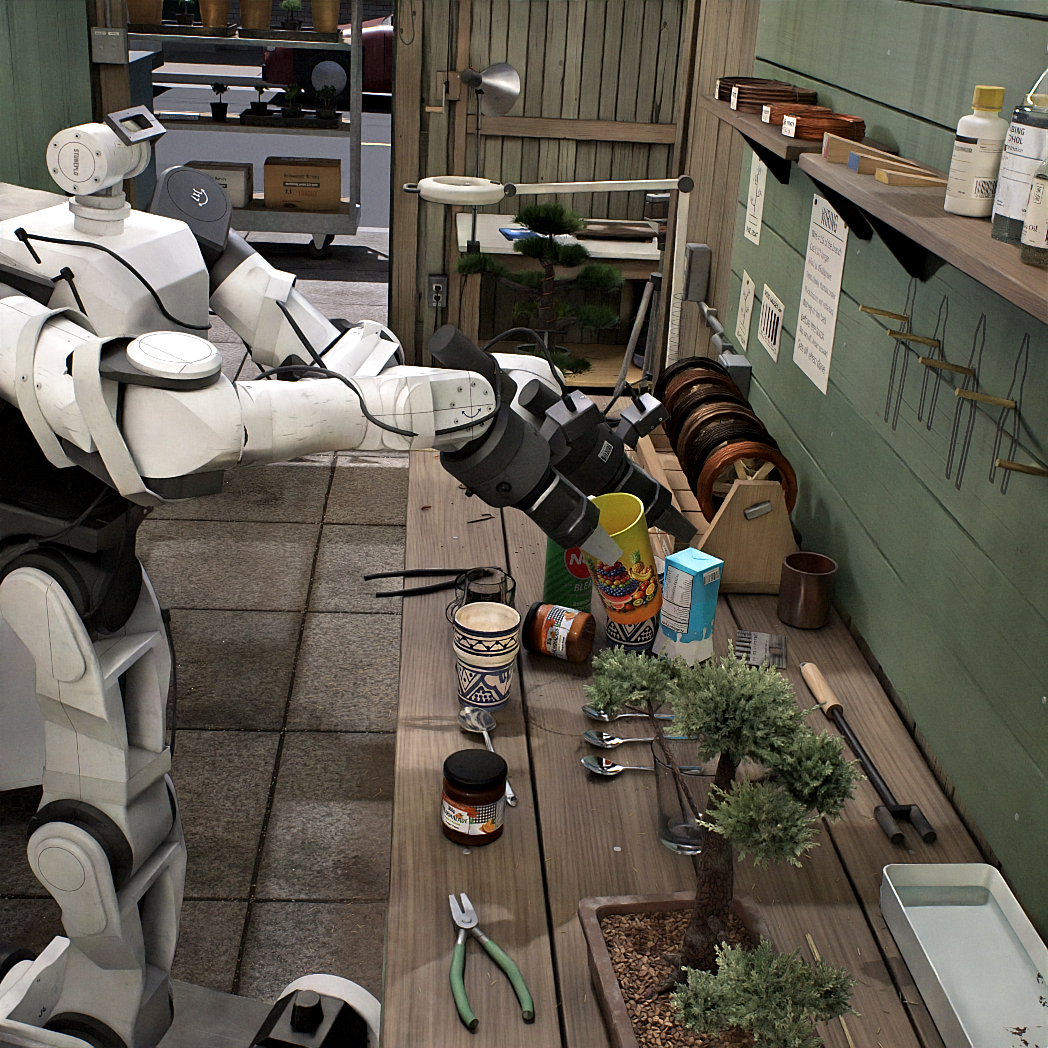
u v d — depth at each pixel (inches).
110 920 66.81
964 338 60.41
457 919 49.84
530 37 195.52
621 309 212.11
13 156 160.44
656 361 141.90
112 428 44.18
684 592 66.64
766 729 38.33
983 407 58.17
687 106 130.05
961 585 60.02
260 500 174.11
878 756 62.59
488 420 50.03
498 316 211.32
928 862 55.34
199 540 162.01
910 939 48.72
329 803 114.58
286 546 161.76
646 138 200.23
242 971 95.46
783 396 90.56
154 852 72.19
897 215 52.30
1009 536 55.25
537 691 66.37
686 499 88.56
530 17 194.44
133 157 56.38
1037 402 53.03
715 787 40.47
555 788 58.81
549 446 53.69
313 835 110.40
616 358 203.59
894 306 69.56
